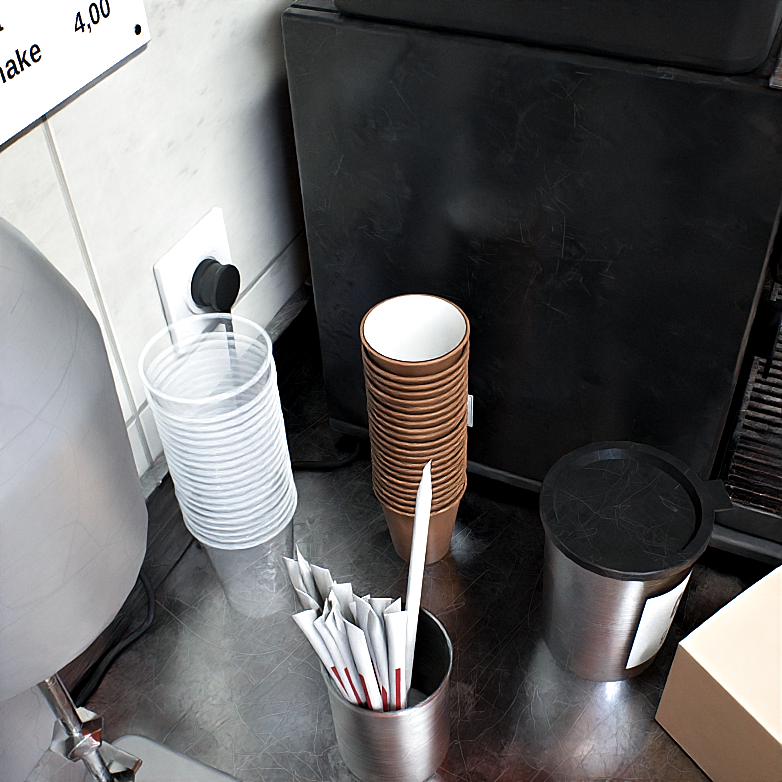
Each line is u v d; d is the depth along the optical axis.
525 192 0.624
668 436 0.709
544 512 0.623
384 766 0.624
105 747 0.481
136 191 0.652
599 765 0.655
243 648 0.734
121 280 0.663
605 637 0.653
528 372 0.727
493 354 0.731
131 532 0.298
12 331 0.234
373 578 0.776
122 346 0.685
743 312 0.612
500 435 0.787
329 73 0.628
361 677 0.531
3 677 0.271
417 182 0.656
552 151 0.596
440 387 0.636
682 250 0.602
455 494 0.724
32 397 0.238
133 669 0.725
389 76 0.610
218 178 0.741
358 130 0.649
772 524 0.735
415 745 0.610
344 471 0.861
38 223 0.574
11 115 0.523
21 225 0.561
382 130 0.640
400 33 0.588
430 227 0.677
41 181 0.567
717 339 0.634
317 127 0.662
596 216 0.613
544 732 0.674
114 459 0.278
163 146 0.666
